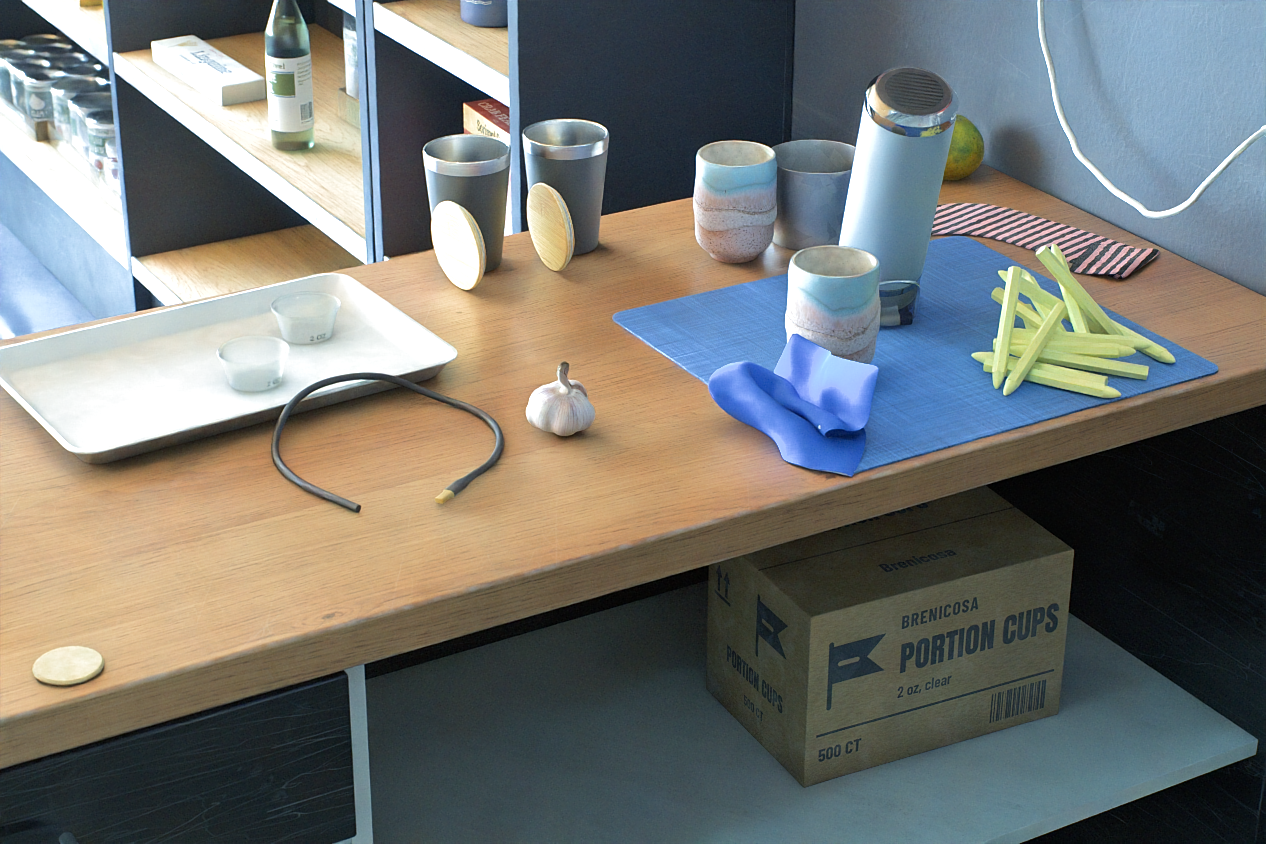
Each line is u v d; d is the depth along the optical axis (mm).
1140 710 2462
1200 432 2389
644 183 2873
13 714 1636
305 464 1973
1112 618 2576
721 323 2230
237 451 1994
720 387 2013
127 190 4089
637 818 2289
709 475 1957
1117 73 2419
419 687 2497
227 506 1907
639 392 2099
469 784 2339
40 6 4278
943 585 2313
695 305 2268
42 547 1845
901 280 2193
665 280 2328
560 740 2409
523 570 1816
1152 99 2383
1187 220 2377
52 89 4582
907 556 2358
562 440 2014
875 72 2778
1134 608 2540
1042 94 2527
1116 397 2079
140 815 1720
